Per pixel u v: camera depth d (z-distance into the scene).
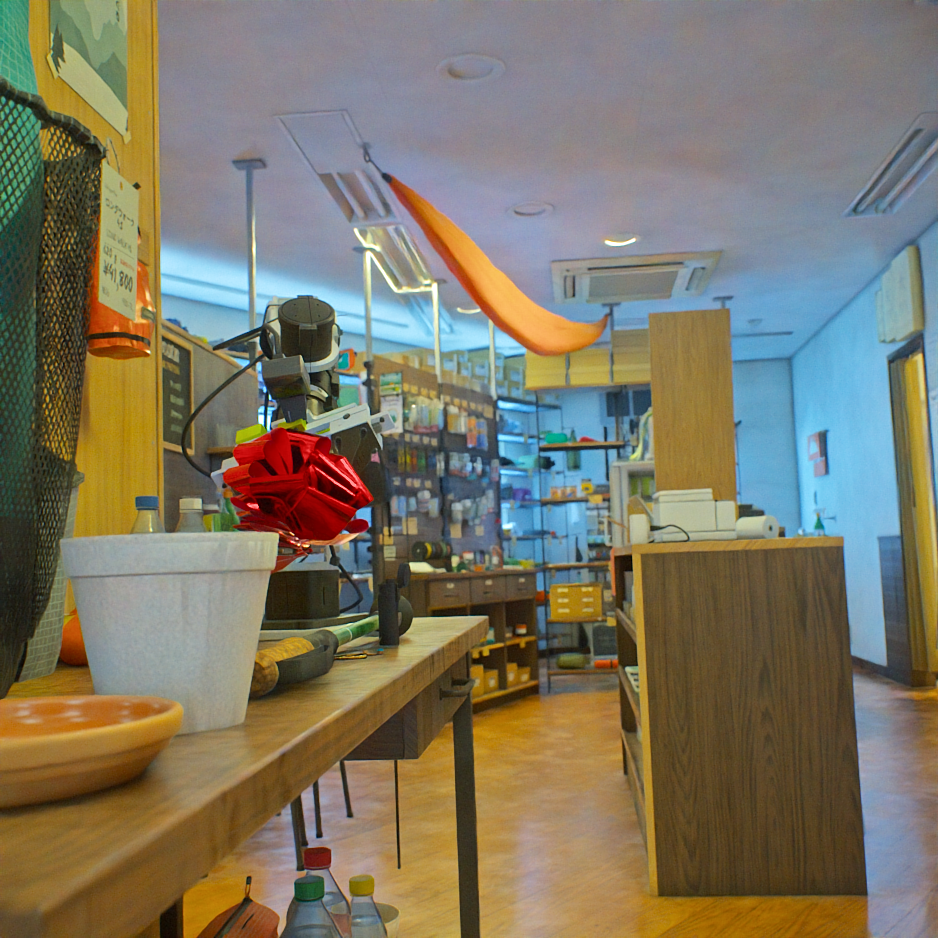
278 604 1.441
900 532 6.357
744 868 2.590
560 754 4.555
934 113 4.139
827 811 2.582
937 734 4.689
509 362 8.650
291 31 3.327
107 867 0.331
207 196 4.756
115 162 1.770
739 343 8.558
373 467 5.255
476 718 5.703
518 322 5.482
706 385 4.096
